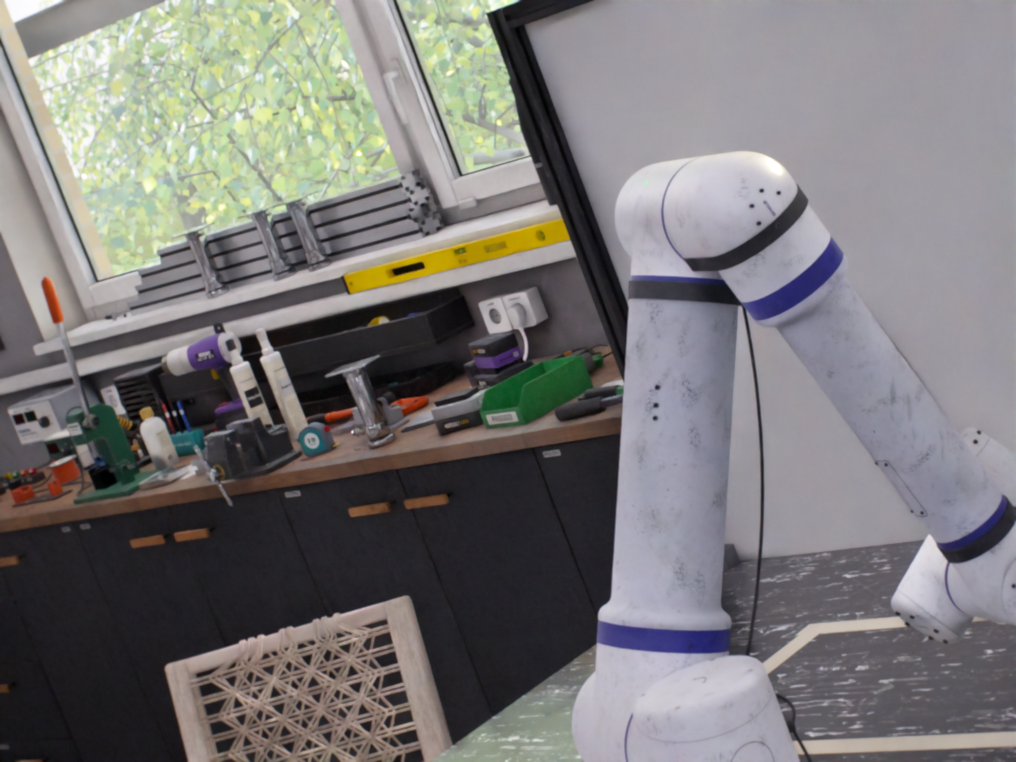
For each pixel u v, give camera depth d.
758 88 3.865
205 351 6.224
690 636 2.803
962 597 2.928
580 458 4.869
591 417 4.822
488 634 5.265
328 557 5.540
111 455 6.171
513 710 3.899
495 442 4.996
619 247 4.178
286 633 4.332
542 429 4.889
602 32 4.027
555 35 4.094
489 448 5.015
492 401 5.127
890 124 3.730
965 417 3.843
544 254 5.546
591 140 4.129
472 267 5.719
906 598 2.990
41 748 6.741
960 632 2.989
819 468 4.073
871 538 4.057
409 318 5.808
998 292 3.717
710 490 2.829
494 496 5.084
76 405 6.970
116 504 6.007
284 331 6.359
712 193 2.697
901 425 2.784
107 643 6.305
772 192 2.693
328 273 6.112
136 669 6.259
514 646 5.222
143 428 6.198
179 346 6.595
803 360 2.786
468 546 5.199
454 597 5.295
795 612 3.860
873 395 2.772
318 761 4.335
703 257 2.751
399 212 5.989
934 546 3.006
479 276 5.714
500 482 5.055
